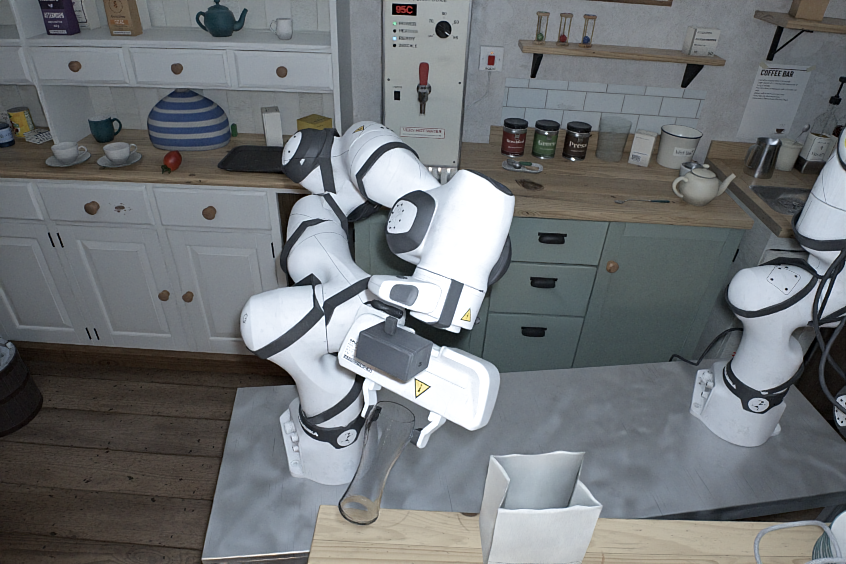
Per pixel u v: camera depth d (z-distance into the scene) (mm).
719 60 1826
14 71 1762
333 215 974
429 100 1724
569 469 734
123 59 1741
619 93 2032
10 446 1913
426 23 1593
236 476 980
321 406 880
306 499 948
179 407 2114
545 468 734
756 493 988
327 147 942
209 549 863
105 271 2027
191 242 1939
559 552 688
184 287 2055
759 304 907
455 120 1758
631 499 972
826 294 869
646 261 1811
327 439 920
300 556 875
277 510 928
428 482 989
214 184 1783
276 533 892
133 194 1818
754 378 1014
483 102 2073
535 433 1094
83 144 2002
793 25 1667
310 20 1905
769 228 1718
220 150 1990
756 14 1838
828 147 2040
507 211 612
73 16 1760
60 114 1913
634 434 1100
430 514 807
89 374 2239
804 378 1998
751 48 1922
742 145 2108
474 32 1931
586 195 1784
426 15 1581
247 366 2259
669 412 1154
